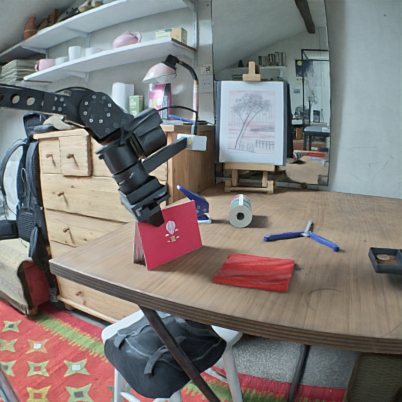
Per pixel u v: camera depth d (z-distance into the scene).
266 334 0.387
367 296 0.420
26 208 1.572
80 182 1.243
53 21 1.482
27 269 1.408
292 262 0.545
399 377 0.761
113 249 0.625
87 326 1.435
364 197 1.107
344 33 1.033
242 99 1.172
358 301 0.409
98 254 0.597
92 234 1.295
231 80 1.175
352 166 1.168
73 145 1.202
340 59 1.075
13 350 1.145
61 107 0.428
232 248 0.637
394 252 0.486
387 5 0.905
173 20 1.326
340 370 1.091
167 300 0.443
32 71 1.599
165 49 1.234
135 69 1.478
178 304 0.436
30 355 1.140
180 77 1.389
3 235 1.575
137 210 0.491
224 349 0.689
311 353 1.235
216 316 0.413
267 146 1.167
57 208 1.351
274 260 0.564
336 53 1.074
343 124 1.143
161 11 1.313
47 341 1.266
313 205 0.984
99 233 1.274
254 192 1.180
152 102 1.393
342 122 1.143
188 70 1.364
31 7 1.367
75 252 0.602
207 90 1.339
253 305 0.423
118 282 0.487
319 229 0.745
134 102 1.411
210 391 0.565
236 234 0.720
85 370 1.112
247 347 1.319
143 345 0.633
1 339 1.203
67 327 1.405
